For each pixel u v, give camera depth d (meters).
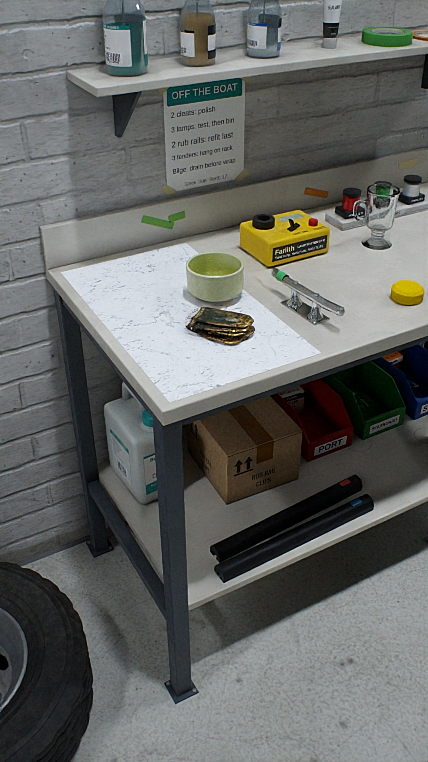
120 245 1.730
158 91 1.600
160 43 1.547
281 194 1.884
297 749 1.678
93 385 1.927
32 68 1.446
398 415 2.136
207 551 1.776
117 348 1.403
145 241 1.758
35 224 1.619
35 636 1.712
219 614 1.985
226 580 1.698
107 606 2.006
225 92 1.678
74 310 1.560
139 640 1.918
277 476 1.933
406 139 2.023
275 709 1.759
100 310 1.518
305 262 1.698
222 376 1.326
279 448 1.877
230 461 1.819
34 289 1.700
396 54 1.651
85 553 2.160
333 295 1.571
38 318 1.744
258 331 1.451
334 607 2.003
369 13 1.758
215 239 1.800
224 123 1.718
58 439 1.962
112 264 1.689
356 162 1.962
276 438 1.856
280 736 1.704
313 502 1.865
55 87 1.487
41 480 2.005
